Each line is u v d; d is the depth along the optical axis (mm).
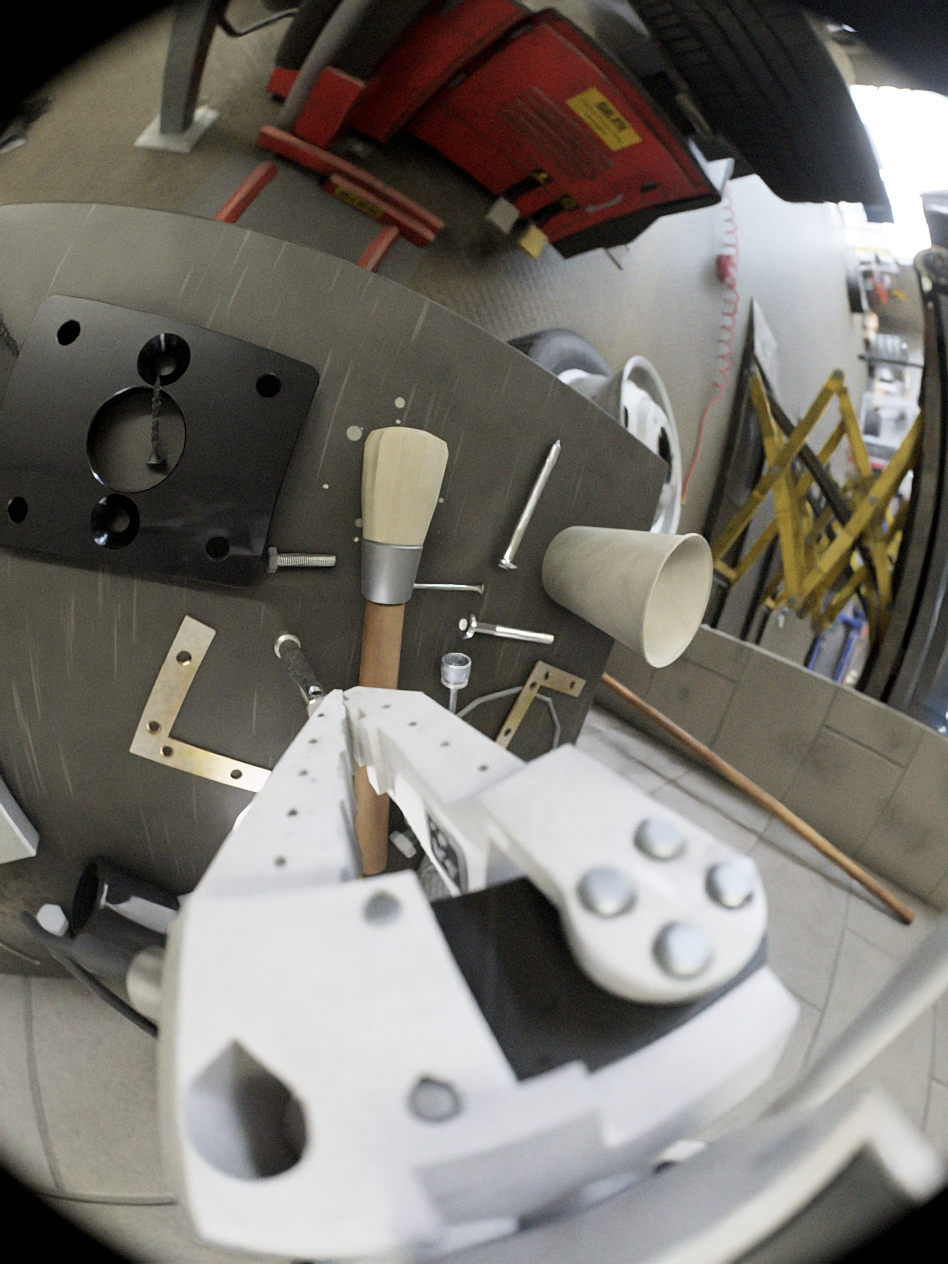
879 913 409
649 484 307
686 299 1223
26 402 69
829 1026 224
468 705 271
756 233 1360
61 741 123
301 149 364
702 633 934
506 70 248
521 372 202
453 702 251
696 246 1139
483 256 759
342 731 83
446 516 212
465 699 270
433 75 249
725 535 1794
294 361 128
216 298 105
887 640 1173
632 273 1027
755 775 798
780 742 762
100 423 99
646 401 731
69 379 77
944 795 447
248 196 403
